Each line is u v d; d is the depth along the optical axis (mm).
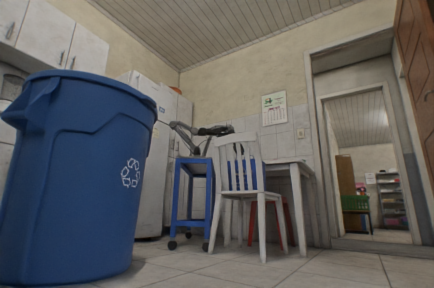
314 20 2760
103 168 985
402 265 1459
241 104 3050
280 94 2752
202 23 2913
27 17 1809
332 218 3199
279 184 2504
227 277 1033
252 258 1499
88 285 857
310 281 1021
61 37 2014
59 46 1990
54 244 850
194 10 2729
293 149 2514
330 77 3709
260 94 2924
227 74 3319
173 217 1751
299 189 1728
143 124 1198
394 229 6608
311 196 2198
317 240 2098
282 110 2686
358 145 7596
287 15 2754
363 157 7472
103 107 1014
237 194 1725
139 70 3164
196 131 2121
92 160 964
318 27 2709
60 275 837
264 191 1584
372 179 7151
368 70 3422
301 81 2658
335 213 3339
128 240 1076
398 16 2003
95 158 972
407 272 1270
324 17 2698
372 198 7075
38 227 853
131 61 3063
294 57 2786
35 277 814
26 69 1978
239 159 1673
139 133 1172
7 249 846
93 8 2676
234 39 3163
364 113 5262
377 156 7269
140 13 2796
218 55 3477
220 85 3342
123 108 1075
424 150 1843
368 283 1025
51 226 861
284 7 2649
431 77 1477
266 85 2907
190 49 3388
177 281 947
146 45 3308
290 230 2197
